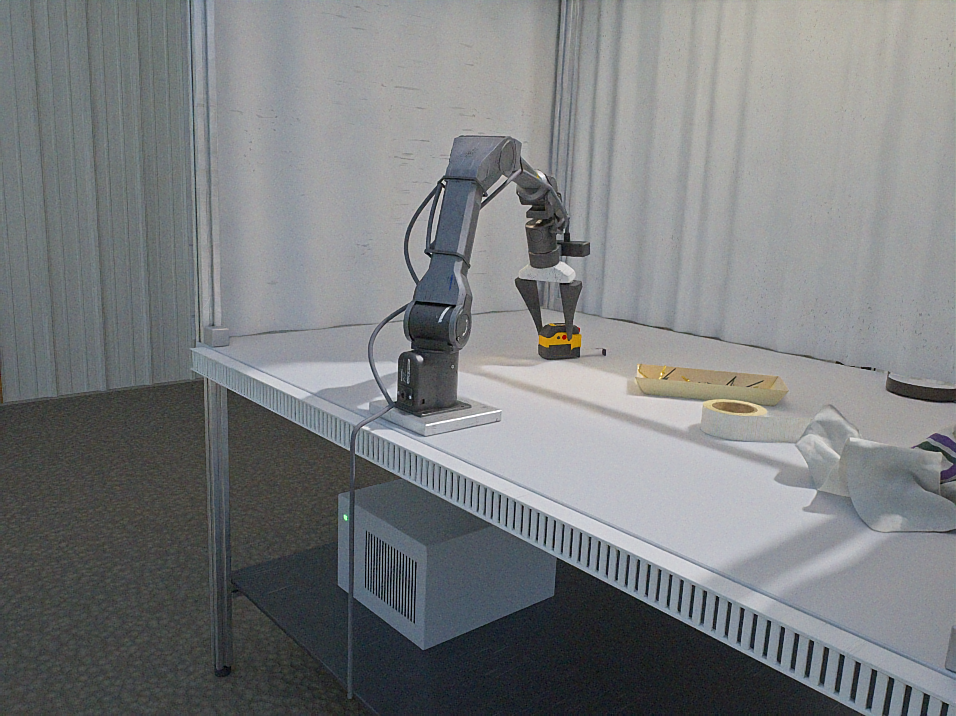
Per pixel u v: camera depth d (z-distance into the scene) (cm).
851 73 163.9
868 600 70.3
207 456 170.3
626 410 127.6
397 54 187.1
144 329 415.3
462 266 116.1
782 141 177.1
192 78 154.4
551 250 152.9
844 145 166.5
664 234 203.9
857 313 166.9
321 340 172.0
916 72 155.7
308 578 178.4
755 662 153.6
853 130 165.4
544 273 155.8
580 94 218.3
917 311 159.0
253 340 168.9
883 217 162.8
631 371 155.2
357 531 166.8
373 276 192.2
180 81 404.1
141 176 399.4
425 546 148.7
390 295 197.4
